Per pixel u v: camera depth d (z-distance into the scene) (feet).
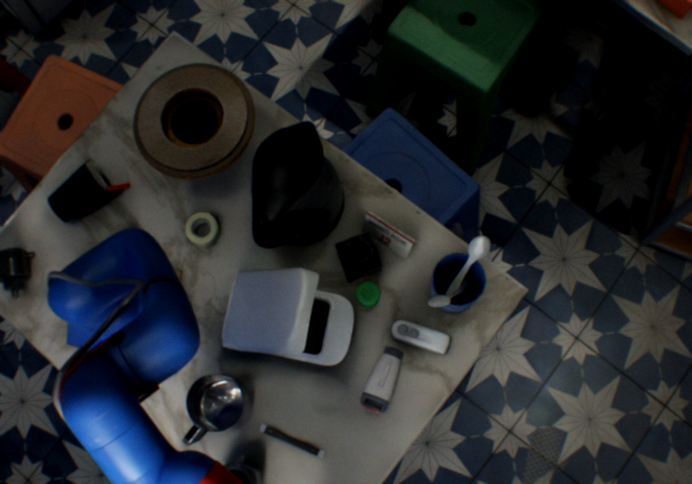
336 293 4.333
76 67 5.780
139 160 4.558
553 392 6.533
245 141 4.153
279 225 4.121
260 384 4.231
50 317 4.357
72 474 6.506
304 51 7.352
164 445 2.767
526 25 5.724
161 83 4.231
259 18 7.455
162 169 4.134
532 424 6.478
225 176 4.514
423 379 4.206
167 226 4.457
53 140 5.650
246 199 4.477
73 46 7.472
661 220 6.272
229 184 4.502
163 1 7.547
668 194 6.682
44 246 4.457
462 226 5.877
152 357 2.920
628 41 7.276
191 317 3.048
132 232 3.461
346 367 4.236
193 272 4.389
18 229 4.488
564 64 7.235
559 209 6.905
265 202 3.745
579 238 6.837
